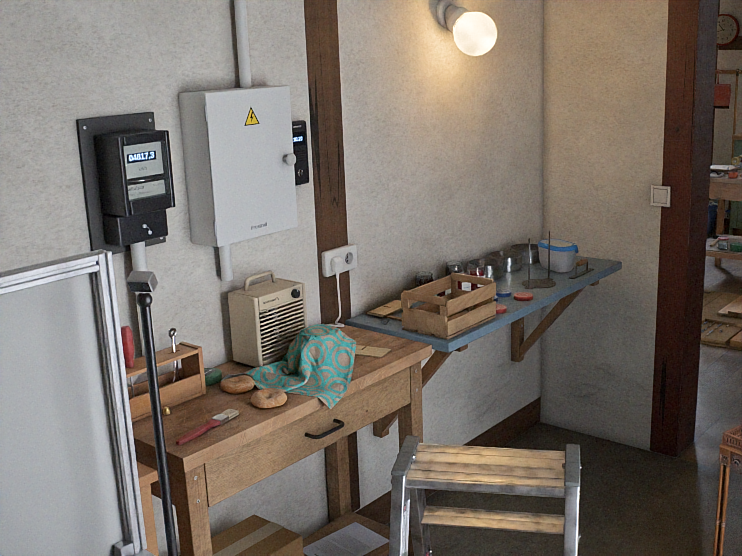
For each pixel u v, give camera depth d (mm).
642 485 3511
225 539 2496
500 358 3777
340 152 2838
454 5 3161
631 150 3559
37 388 1590
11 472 1572
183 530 2090
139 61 2226
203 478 2074
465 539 3187
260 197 2453
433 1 3099
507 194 3641
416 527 2311
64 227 2129
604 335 3821
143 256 2247
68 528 1678
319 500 2994
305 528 2959
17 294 1536
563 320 3936
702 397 4328
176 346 2347
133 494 1756
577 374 3950
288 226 2551
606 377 3859
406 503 2085
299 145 2653
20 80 1992
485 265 3485
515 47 3540
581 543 3128
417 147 3142
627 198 3615
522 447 3886
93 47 2121
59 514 1659
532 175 3774
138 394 2278
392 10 2939
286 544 2460
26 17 1982
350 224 2924
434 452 2187
